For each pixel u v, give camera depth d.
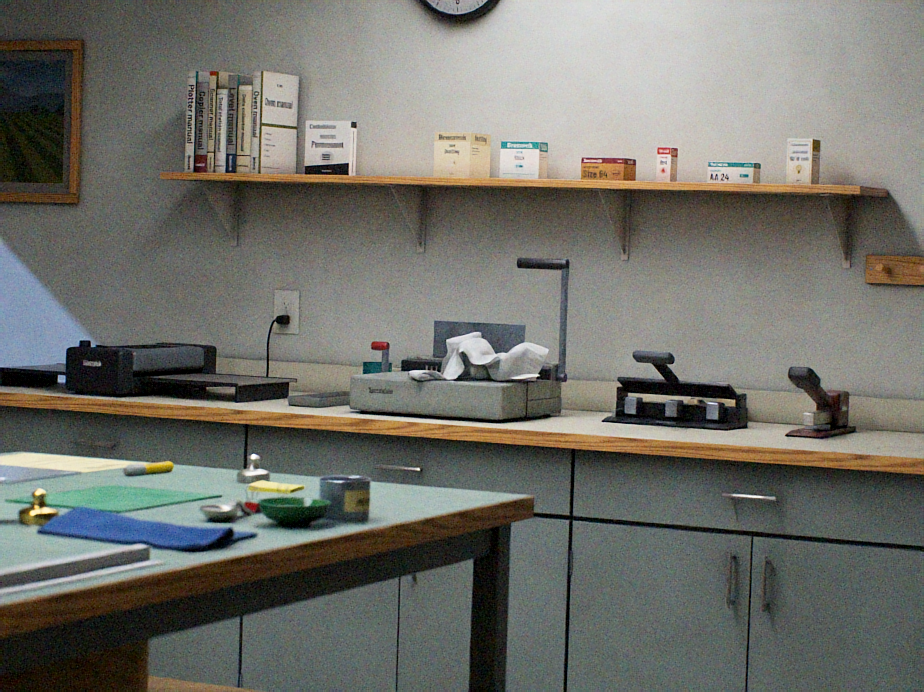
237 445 5.880
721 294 5.972
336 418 5.679
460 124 6.291
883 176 5.774
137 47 6.750
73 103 6.834
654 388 5.778
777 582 5.252
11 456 4.426
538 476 5.510
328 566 3.495
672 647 5.370
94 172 6.828
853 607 5.174
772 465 5.250
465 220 6.292
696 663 5.344
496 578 4.007
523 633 5.538
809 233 5.863
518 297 6.228
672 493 5.360
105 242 6.817
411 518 3.667
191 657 5.959
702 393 5.736
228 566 3.160
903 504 5.117
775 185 5.647
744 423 5.717
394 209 6.388
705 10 5.971
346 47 6.441
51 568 2.896
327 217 6.482
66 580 2.888
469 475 5.591
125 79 6.771
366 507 3.619
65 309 6.887
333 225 6.475
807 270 5.868
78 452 6.098
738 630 5.297
